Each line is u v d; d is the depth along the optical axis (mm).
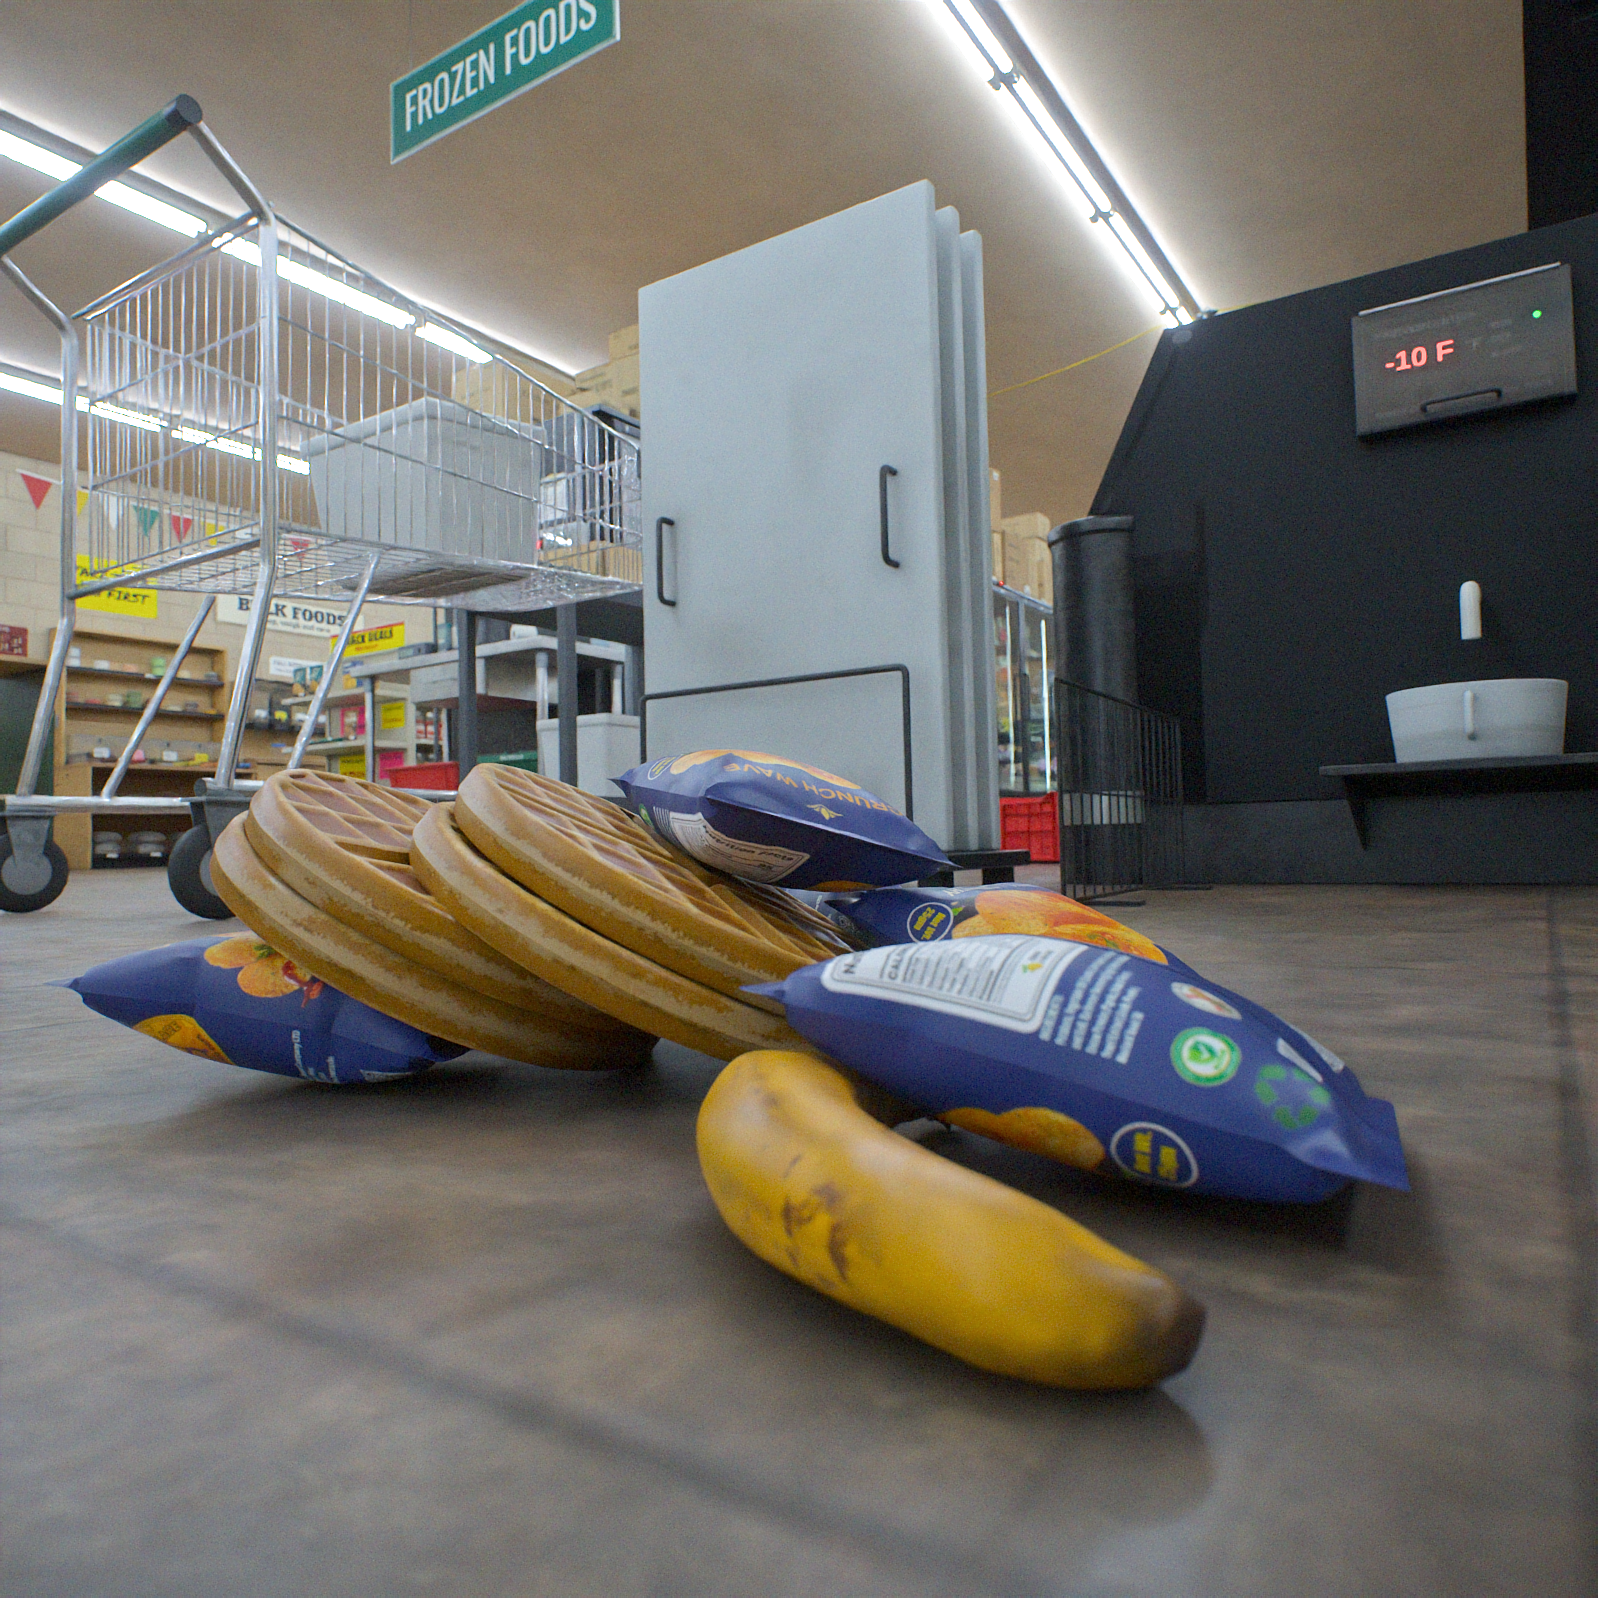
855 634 1717
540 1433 154
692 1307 195
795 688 1775
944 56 4479
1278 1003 523
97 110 4680
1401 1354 171
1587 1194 243
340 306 6412
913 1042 250
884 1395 162
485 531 1940
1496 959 675
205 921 1384
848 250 1741
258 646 1452
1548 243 1528
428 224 5594
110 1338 187
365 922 340
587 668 4867
